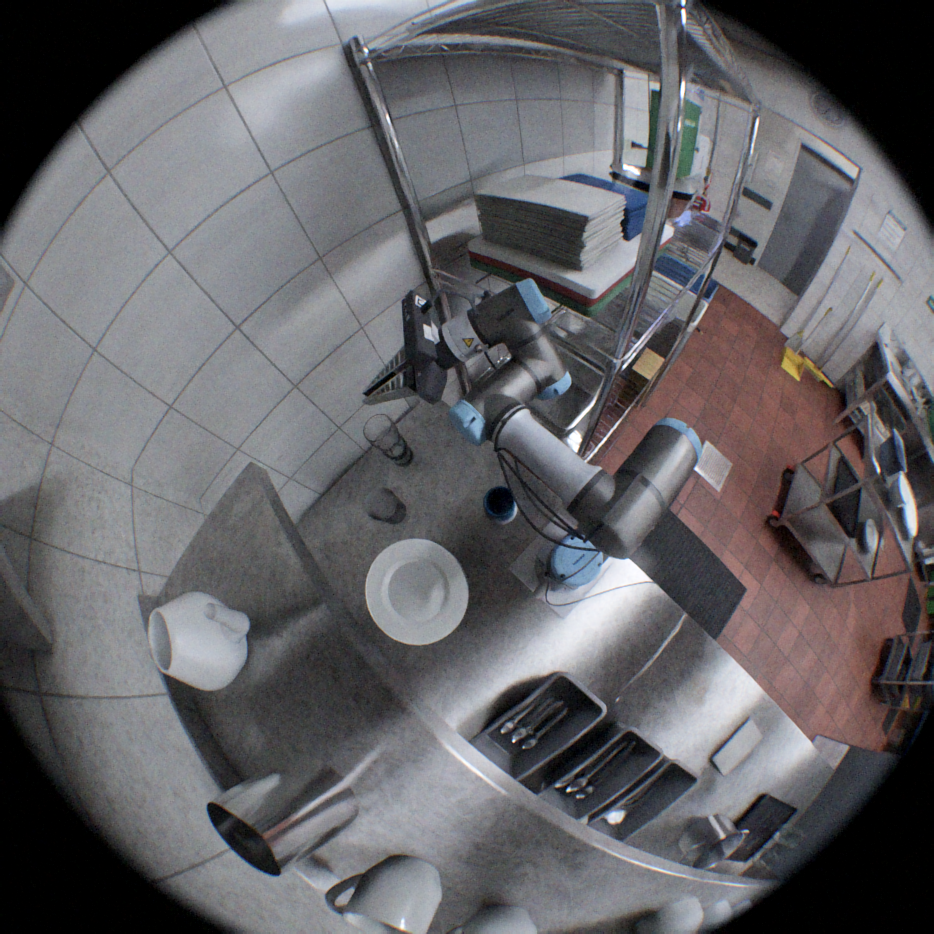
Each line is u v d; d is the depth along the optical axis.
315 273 0.440
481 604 0.663
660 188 0.160
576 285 0.413
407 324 0.349
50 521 0.110
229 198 0.227
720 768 0.320
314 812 0.100
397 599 0.678
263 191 0.258
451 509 0.763
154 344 0.281
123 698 0.099
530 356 0.368
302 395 0.609
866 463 0.488
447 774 0.150
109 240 0.110
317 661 0.200
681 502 1.438
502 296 0.333
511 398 0.359
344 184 0.340
